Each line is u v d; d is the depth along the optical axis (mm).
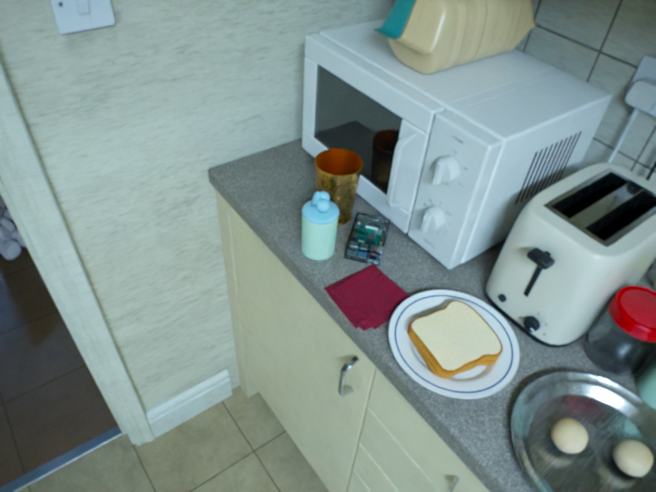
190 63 889
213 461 1493
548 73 855
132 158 933
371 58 848
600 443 643
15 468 1433
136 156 936
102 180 922
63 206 905
